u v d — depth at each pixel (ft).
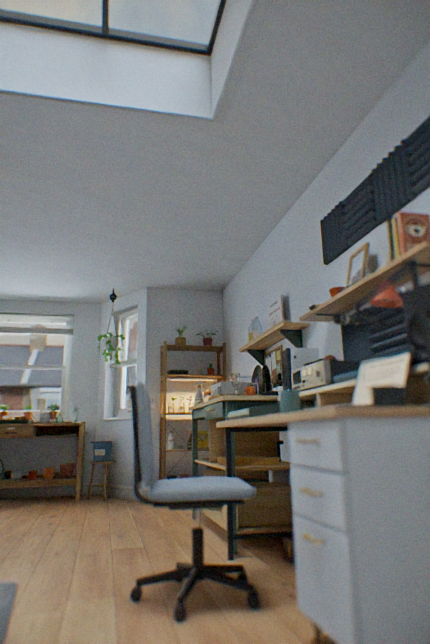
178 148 9.378
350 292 7.614
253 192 11.133
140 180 10.528
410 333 5.445
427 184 6.699
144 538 10.363
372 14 6.456
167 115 8.351
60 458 18.420
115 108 8.154
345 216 8.877
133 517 13.057
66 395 19.417
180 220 12.518
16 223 12.539
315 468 5.222
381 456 4.518
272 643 5.080
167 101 8.349
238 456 10.513
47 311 19.628
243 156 9.685
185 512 13.746
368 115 8.444
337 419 4.519
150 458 6.477
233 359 16.773
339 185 9.420
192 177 10.440
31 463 18.152
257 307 14.296
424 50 6.978
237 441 11.349
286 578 7.339
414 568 4.332
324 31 6.713
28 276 16.669
